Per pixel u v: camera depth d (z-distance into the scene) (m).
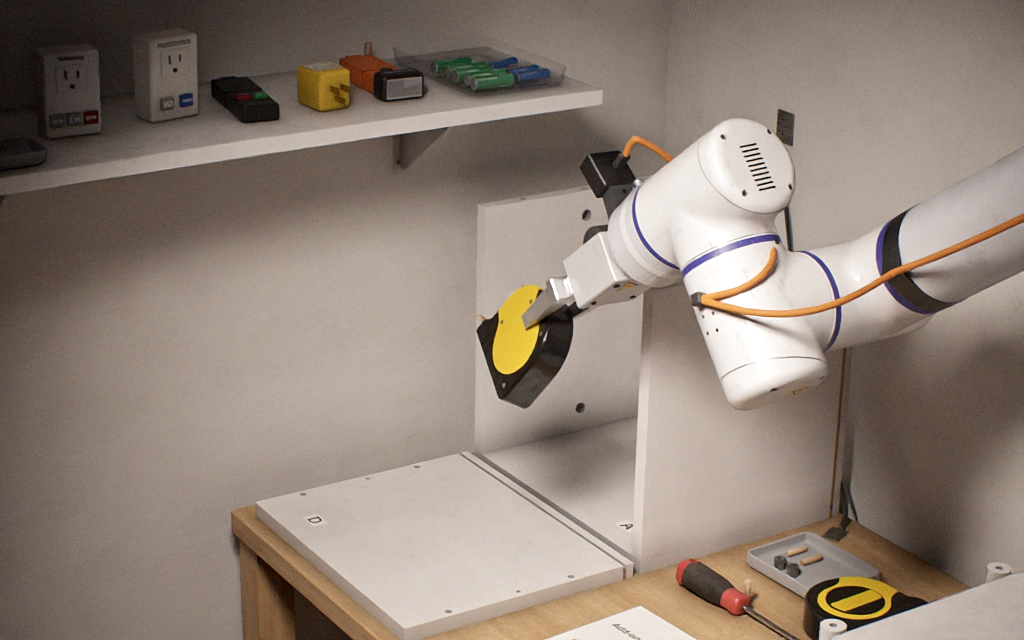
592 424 2.679
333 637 2.660
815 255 1.928
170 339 2.391
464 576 2.282
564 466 2.564
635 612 2.246
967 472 2.317
